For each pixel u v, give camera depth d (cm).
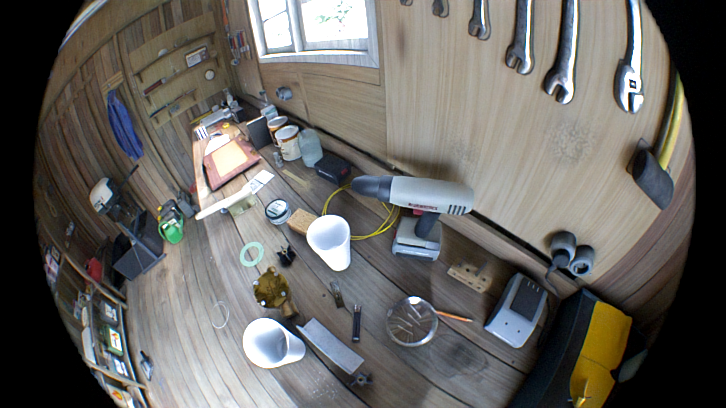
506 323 29.7
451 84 34.6
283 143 79.6
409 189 36.8
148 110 121.6
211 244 55.2
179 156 174.9
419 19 30.7
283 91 88.1
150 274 121.5
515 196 35.4
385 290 44.0
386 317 36.6
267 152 92.7
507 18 19.6
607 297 21.3
